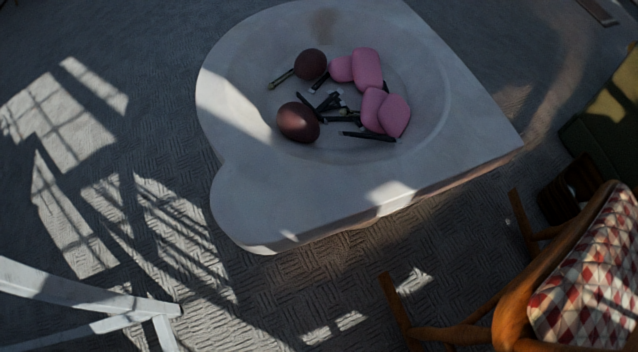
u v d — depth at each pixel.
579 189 0.784
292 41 0.571
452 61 0.501
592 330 0.224
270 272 0.714
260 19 0.547
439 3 1.334
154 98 0.980
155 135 0.902
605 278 0.253
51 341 0.458
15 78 1.139
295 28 0.567
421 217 0.786
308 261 0.729
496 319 0.298
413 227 0.772
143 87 1.010
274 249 0.374
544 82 1.091
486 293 0.682
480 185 0.833
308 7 0.569
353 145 0.483
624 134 0.625
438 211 0.794
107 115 0.948
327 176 0.383
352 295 0.690
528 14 1.421
